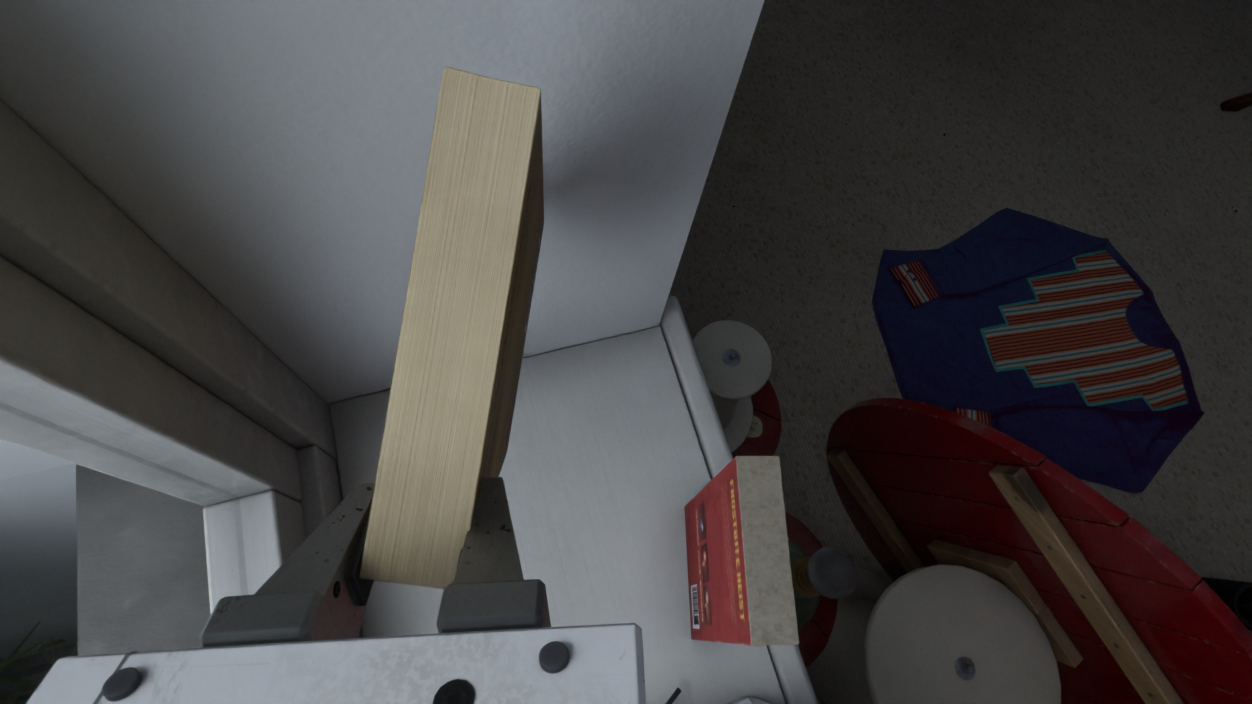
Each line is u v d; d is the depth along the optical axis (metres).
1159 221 1.892
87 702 0.134
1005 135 1.952
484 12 0.279
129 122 0.280
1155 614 0.837
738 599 0.409
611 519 0.584
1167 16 2.195
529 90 0.183
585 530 0.579
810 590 0.889
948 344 1.683
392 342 0.527
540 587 0.161
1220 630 0.765
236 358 0.413
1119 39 2.137
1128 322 1.758
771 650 0.561
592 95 0.341
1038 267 1.783
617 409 0.620
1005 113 1.983
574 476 0.594
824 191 1.820
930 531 1.186
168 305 0.342
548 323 0.578
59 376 0.269
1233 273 1.851
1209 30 2.189
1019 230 1.820
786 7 2.052
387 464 0.180
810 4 2.066
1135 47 2.131
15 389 0.263
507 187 0.183
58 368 0.270
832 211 1.799
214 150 0.305
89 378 0.288
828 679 1.248
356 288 0.441
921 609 1.009
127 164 0.299
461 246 0.182
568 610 0.554
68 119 0.271
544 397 0.618
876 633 0.991
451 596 0.158
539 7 0.284
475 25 0.283
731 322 1.007
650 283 0.564
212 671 0.138
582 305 0.565
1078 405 1.657
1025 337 1.709
